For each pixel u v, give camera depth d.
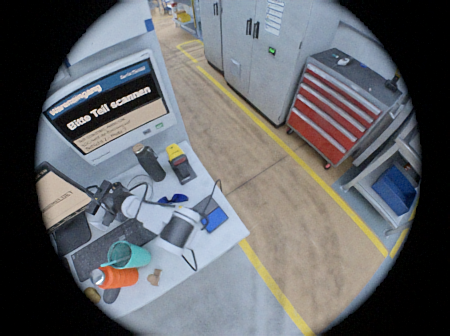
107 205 0.438
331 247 1.444
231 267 1.391
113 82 0.499
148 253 0.645
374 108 1.066
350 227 1.528
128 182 0.848
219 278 1.347
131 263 0.516
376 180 1.567
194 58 3.187
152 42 0.532
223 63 2.612
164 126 0.757
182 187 0.831
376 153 1.974
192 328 1.147
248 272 1.368
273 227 1.558
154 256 0.669
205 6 2.153
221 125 2.234
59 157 0.599
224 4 1.710
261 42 1.606
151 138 0.836
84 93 0.465
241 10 1.571
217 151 2.016
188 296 1.274
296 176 1.829
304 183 1.784
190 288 1.306
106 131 0.602
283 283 1.314
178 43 3.599
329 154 1.672
